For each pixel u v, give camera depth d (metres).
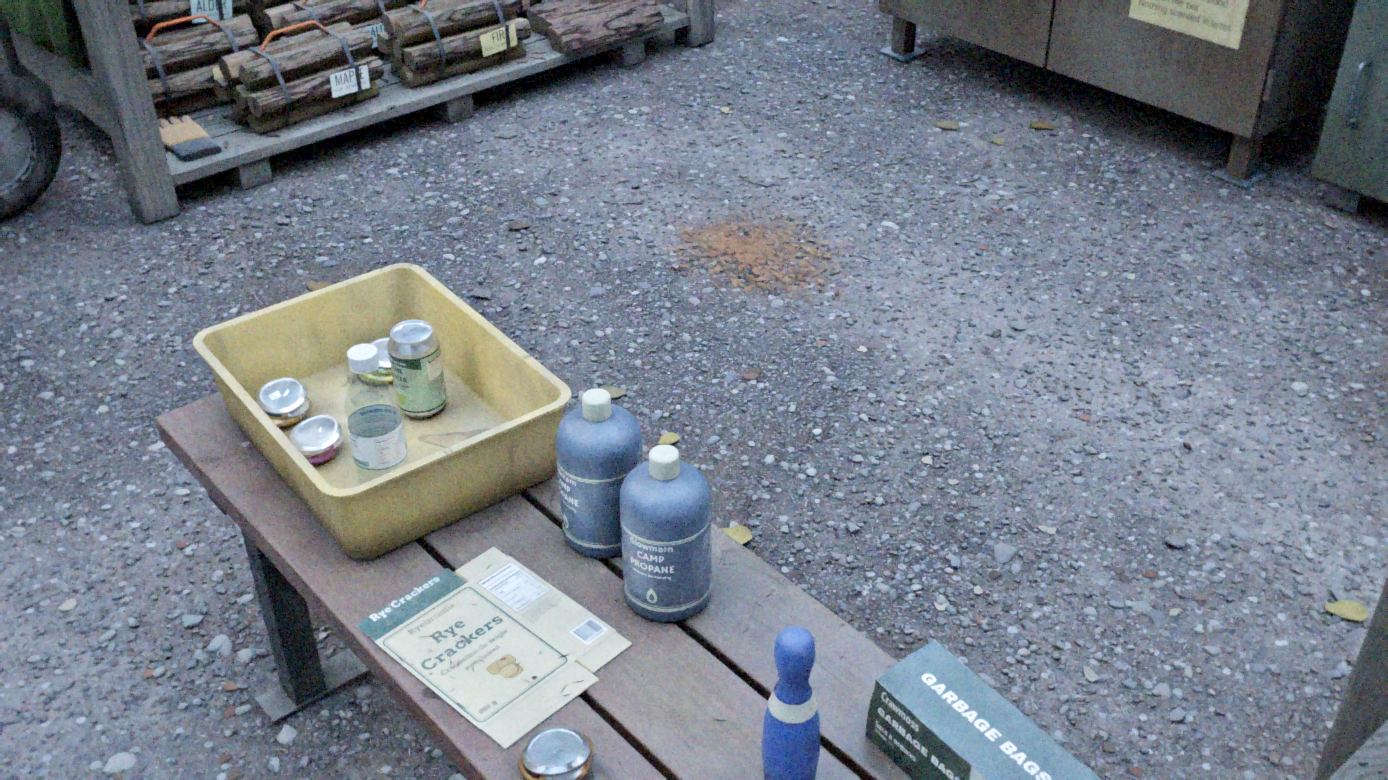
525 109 3.833
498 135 3.694
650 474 1.453
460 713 1.416
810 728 1.269
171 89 3.497
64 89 3.490
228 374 1.722
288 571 1.621
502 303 2.986
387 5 3.842
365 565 1.606
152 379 2.767
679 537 1.450
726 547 1.623
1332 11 3.265
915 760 1.323
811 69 4.056
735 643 1.494
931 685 1.327
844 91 3.913
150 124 3.195
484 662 1.471
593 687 1.444
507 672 1.460
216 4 3.616
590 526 1.578
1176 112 3.415
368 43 3.576
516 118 3.787
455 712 1.419
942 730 1.281
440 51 3.666
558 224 3.281
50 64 3.502
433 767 1.949
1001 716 1.294
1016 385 2.702
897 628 2.162
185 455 1.796
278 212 3.353
